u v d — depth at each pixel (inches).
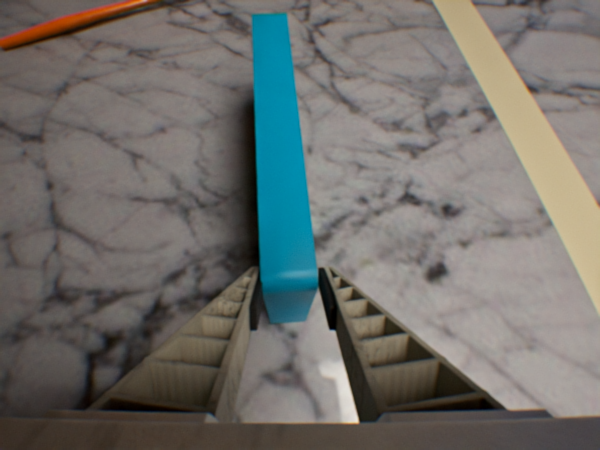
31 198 7.89
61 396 5.98
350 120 9.09
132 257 7.23
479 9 11.60
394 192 8.05
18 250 7.28
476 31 10.99
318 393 6.07
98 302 6.78
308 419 5.87
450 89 9.69
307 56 10.28
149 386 2.20
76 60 10.17
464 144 8.75
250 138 8.77
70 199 7.89
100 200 7.88
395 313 6.74
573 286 7.01
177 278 7.03
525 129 9.01
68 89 9.58
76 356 6.30
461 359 6.34
